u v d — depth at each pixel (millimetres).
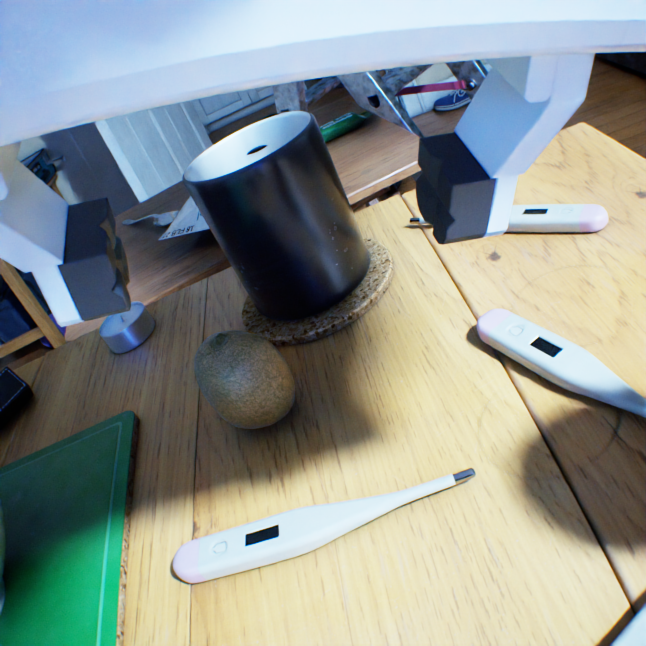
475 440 244
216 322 403
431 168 124
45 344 2339
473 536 209
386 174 680
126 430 337
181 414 338
